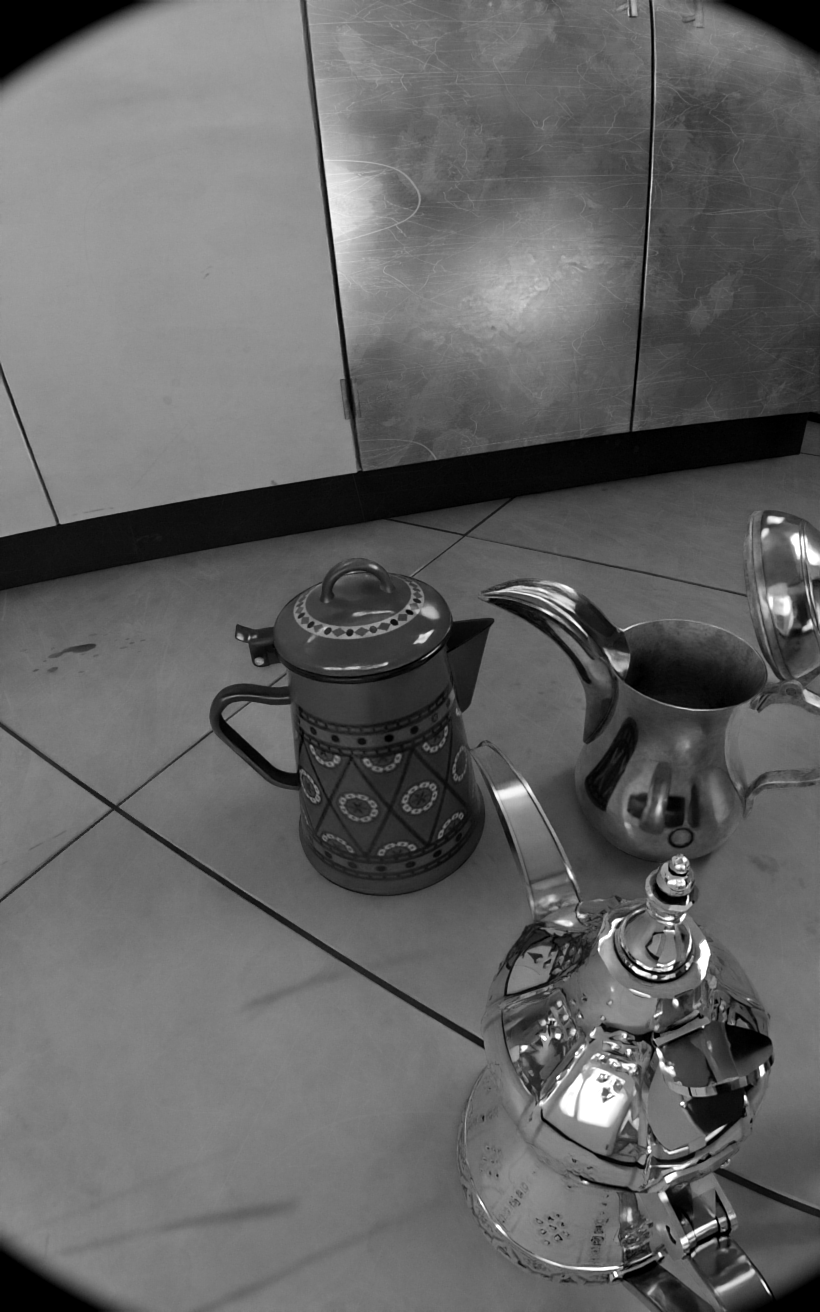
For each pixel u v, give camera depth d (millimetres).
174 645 735
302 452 830
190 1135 324
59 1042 368
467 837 463
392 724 377
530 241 749
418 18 580
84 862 485
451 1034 366
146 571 901
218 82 576
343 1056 359
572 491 1032
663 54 648
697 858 453
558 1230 222
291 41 568
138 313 687
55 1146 317
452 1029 371
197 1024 378
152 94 565
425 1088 342
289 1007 385
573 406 890
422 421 848
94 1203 293
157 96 568
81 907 451
